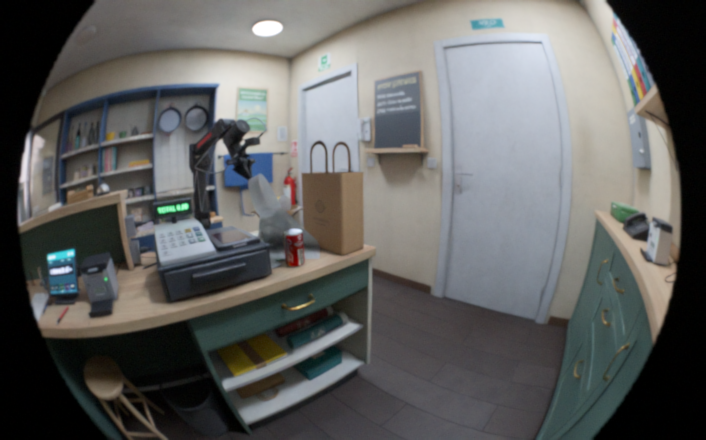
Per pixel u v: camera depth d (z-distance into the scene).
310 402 0.988
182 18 1.341
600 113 0.837
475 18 1.337
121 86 1.517
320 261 0.908
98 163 1.368
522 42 1.147
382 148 2.190
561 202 1.229
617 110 0.681
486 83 1.480
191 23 1.510
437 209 1.963
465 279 1.861
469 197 1.764
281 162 3.260
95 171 1.495
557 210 1.270
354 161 2.501
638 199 0.608
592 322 0.575
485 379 1.015
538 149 1.313
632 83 0.199
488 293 1.719
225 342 0.643
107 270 0.449
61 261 0.323
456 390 0.992
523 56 1.192
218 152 2.638
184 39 1.776
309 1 1.665
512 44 1.218
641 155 0.439
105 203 0.583
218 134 0.833
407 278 2.263
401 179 2.166
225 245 0.692
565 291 1.221
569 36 0.783
